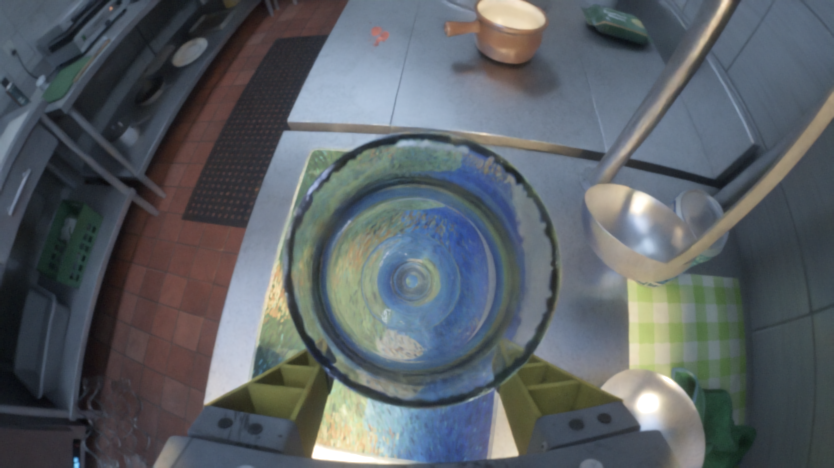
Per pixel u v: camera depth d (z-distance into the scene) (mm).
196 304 1237
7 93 648
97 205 1195
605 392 86
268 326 305
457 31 423
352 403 273
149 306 1233
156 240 1377
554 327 298
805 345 173
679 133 400
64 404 780
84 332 936
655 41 494
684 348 273
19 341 763
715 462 191
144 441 963
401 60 465
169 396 1063
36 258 1049
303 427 85
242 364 292
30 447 478
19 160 583
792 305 209
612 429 69
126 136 1280
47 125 691
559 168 374
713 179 365
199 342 1168
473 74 447
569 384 95
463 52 471
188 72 1556
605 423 72
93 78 1283
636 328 289
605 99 426
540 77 444
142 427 990
